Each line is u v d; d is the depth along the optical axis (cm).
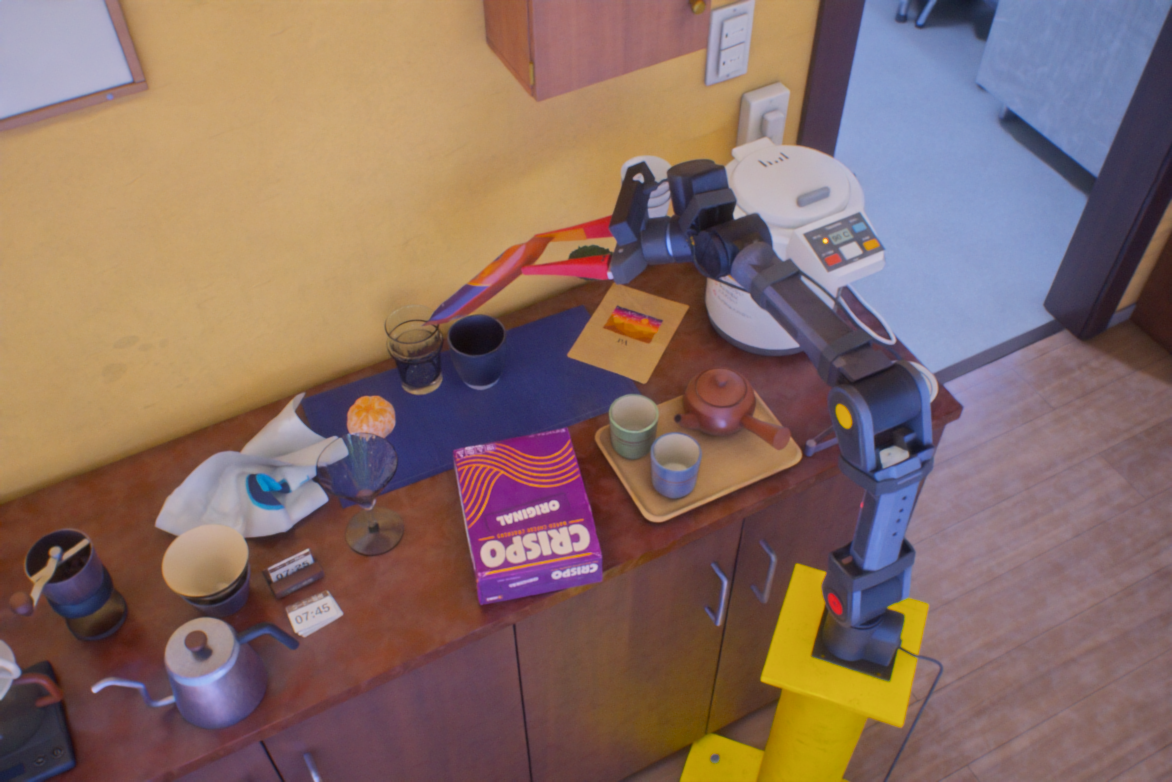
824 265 150.9
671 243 138.6
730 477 158.6
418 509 156.6
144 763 134.4
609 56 136.6
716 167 133.4
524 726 175.3
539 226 171.9
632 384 170.1
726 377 158.5
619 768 208.2
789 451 161.3
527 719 173.9
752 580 177.1
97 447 161.3
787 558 177.6
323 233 153.6
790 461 159.5
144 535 154.5
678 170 135.9
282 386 170.0
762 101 171.4
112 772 133.7
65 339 146.0
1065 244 313.4
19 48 116.9
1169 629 239.1
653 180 142.1
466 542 153.2
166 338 153.5
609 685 179.5
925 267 308.4
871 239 153.5
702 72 165.6
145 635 145.0
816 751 157.2
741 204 157.2
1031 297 300.8
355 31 134.8
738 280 129.8
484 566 143.3
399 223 158.6
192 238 144.3
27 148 126.0
